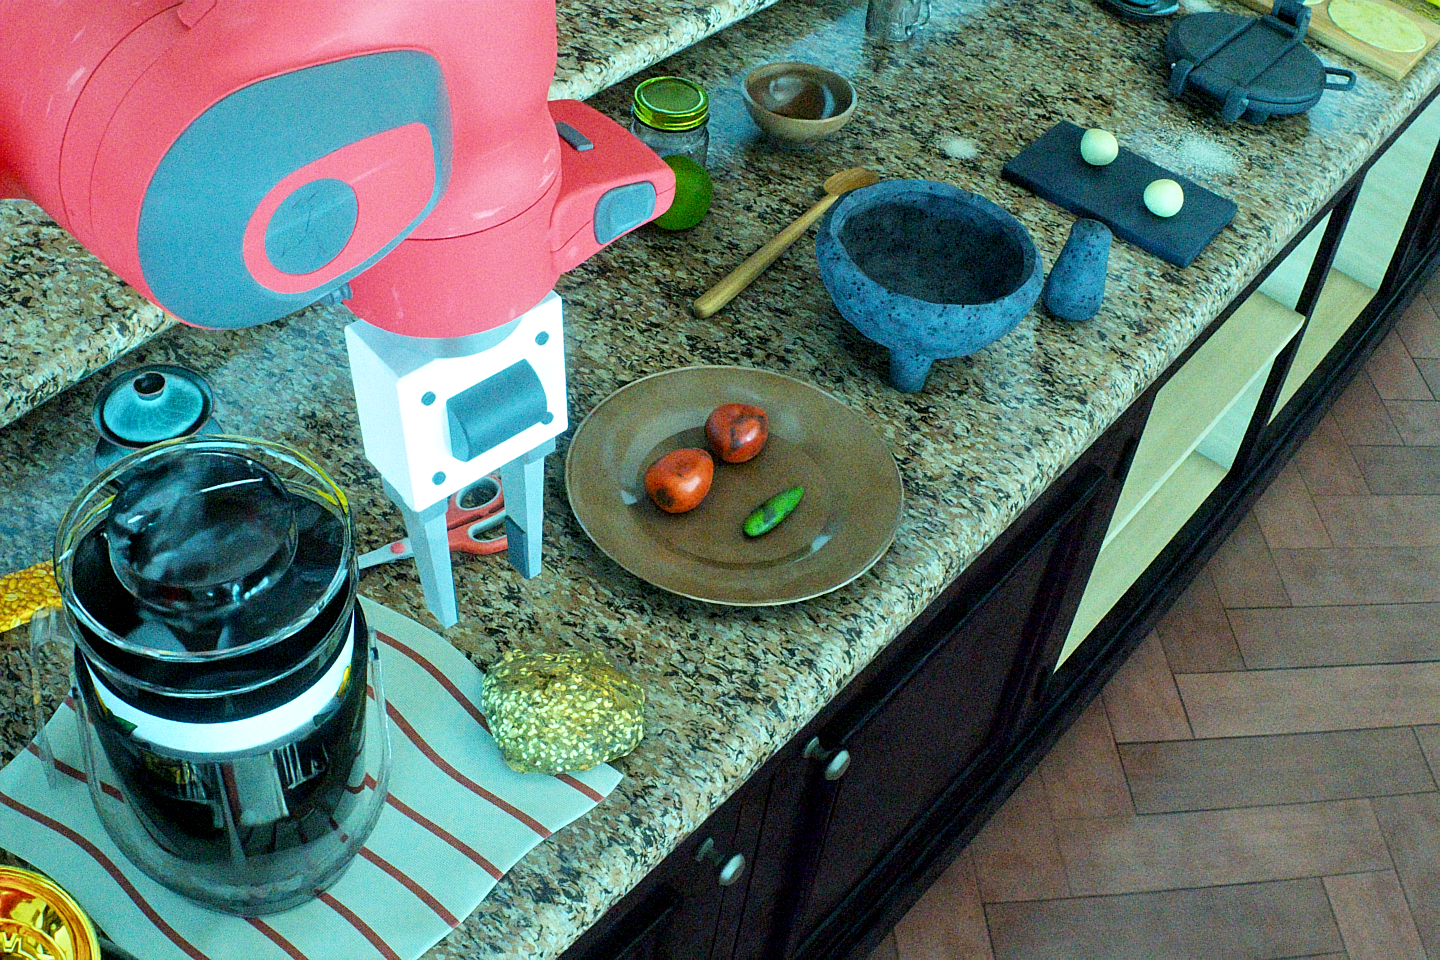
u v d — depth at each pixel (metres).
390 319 0.594
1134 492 2.081
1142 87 1.921
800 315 1.538
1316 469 2.840
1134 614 2.408
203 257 0.472
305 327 1.457
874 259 1.521
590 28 1.327
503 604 1.255
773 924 1.691
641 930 1.328
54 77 0.483
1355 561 2.684
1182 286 1.639
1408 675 2.510
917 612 1.326
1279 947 2.132
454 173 0.546
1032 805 2.272
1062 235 1.677
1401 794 2.337
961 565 1.360
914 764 1.809
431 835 1.101
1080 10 2.046
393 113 0.487
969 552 1.363
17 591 1.189
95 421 1.258
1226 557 2.660
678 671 1.226
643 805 1.138
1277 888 2.202
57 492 1.285
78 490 1.289
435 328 0.594
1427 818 2.308
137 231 0.466
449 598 0.742
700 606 1.274
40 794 1.082
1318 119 1.925
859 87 1.842
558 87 1.260
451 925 1.052
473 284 0.583
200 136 0.457
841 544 1.314
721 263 1.582
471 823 1.112
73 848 1.055
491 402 0.648
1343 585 2.641
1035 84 1.894
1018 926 2.129
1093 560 2.015
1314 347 2.894
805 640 1.260
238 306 0.491
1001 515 1.392
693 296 1.542
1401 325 3.184
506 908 1.068
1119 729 2.383
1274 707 2.439
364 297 0.592
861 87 1.843
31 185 0.506
